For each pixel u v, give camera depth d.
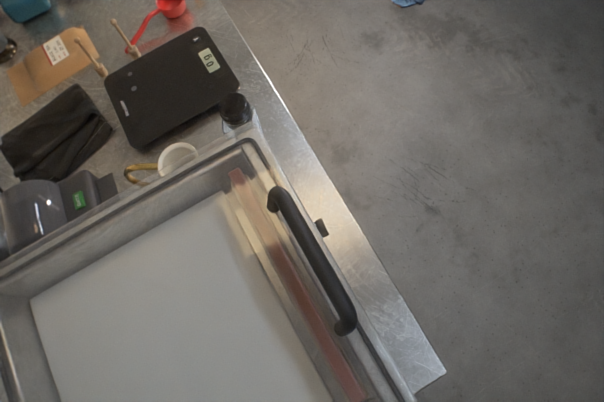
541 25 1.858
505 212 1.586
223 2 1.952
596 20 1.862
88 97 0.763
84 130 0.753
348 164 1.665
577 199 1.592
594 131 1.681
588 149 1.657
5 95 0.806
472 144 1.677
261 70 0.795
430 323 1.472
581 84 1.754
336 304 0.348
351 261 0.678
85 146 0.750
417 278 1.522
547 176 1.625
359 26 1.875
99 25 0.852
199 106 0.746
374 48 1.834
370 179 1.643
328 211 0.704
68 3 0.877
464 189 1.619
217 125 0.761
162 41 0.828
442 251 1.549
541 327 1.451
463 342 1.447
